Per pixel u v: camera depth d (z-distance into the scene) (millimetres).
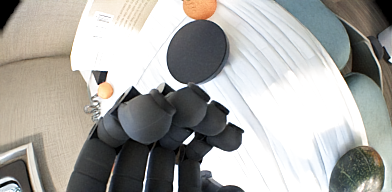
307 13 62
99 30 120
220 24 115
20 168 132
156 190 59
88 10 79
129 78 219
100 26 116
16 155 125
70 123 360
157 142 71
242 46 113
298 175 114
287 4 70
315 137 98
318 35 67
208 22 100
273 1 75
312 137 100
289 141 115
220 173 167
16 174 111
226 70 130
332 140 87
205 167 178
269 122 122
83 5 235
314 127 97
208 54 111
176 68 133
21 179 125
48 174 226
